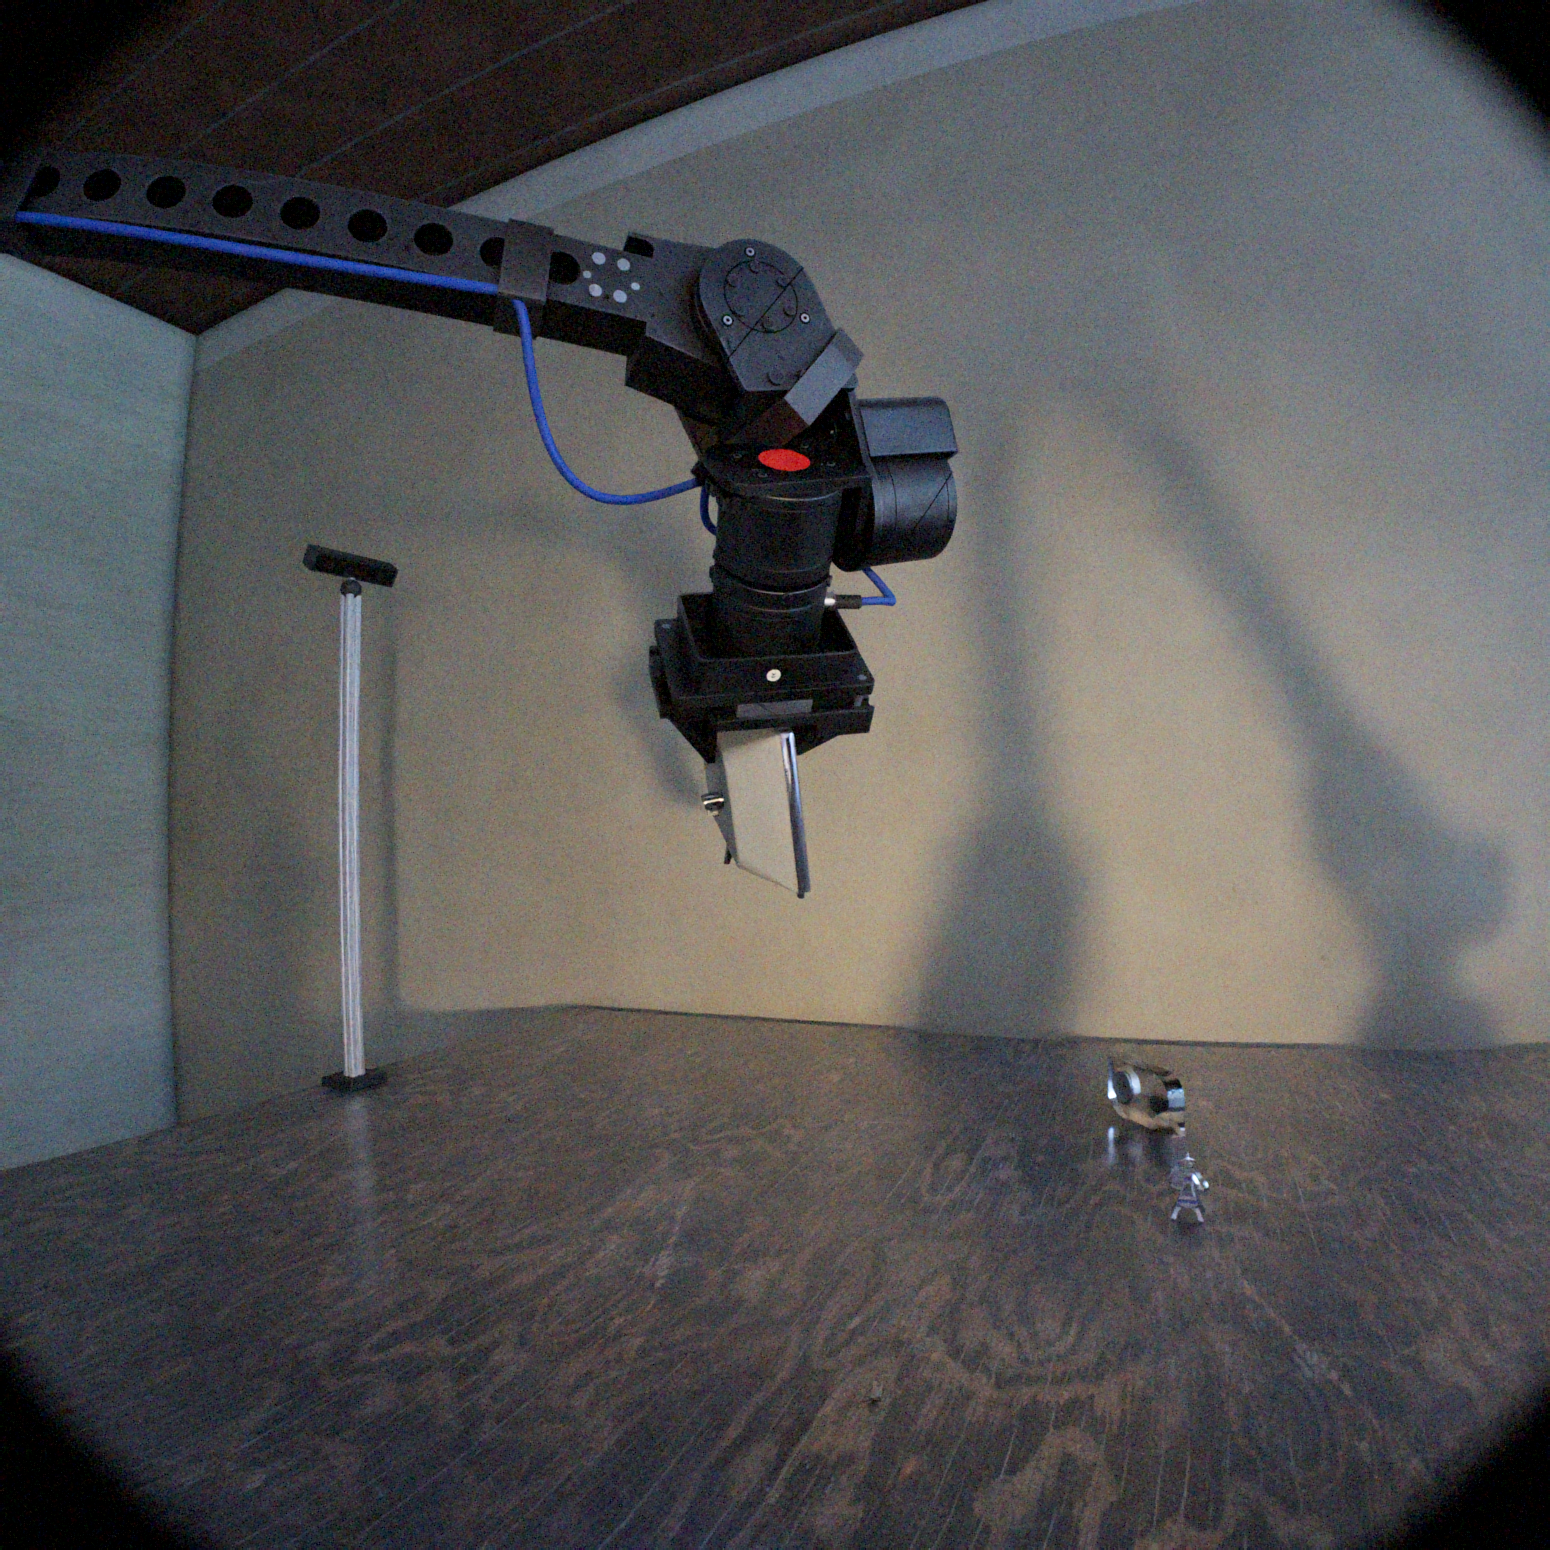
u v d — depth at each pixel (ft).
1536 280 3.415
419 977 5.835
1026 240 4.406
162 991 6.987
